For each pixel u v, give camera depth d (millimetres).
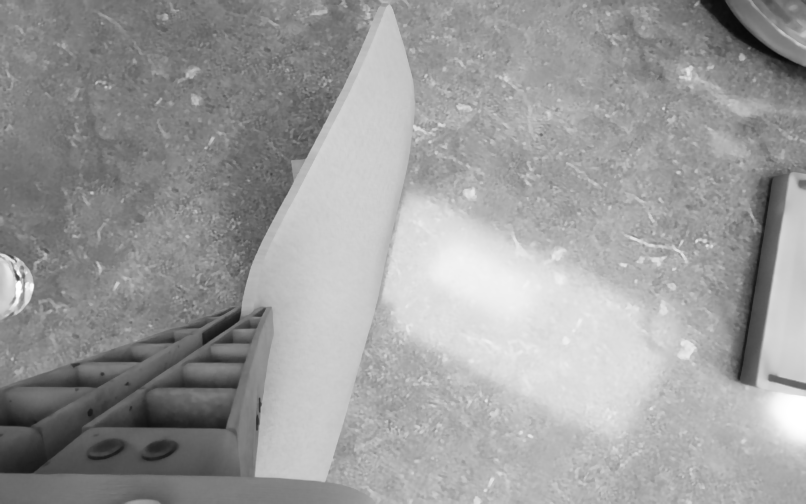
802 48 316
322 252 199
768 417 330
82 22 360
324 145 185
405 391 333
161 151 351
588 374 334
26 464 68
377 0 361
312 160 181
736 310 337
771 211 337
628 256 341
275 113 353
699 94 352
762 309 324
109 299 341
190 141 351
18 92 356
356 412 332
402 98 250
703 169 347
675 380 333
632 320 337
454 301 339
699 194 345
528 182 347
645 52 356
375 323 338
